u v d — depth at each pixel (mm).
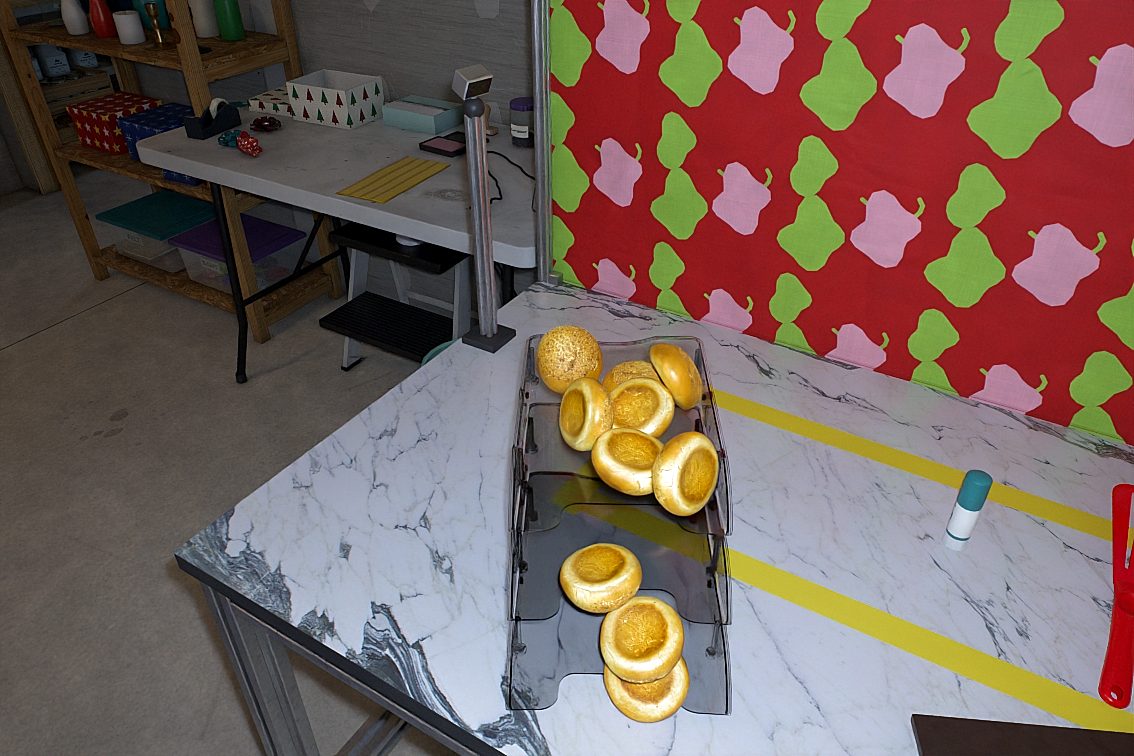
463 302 2235
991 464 977
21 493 2056
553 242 1335
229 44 2336
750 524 895
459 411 1068
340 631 779
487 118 2070
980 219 969
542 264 1351
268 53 2338
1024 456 989
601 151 1200
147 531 1945
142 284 2980
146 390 2426
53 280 3008
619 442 750
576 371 855
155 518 1981
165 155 1984
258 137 2076
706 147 1109
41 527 1957
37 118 2666
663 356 796
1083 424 1024
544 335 877
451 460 986
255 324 2599
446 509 916
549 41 1153
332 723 1530
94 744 1497
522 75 2069
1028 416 1054
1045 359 1009
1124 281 920
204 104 2204
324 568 845
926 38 905
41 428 2276
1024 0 841
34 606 1760
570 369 855
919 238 1018
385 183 1804
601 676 737
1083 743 655
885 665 746
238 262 2475
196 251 2649
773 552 861
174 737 1507
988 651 758
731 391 1103
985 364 1052
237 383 2454
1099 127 861
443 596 814
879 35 929
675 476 687
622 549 725
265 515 909
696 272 1217
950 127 937
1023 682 730
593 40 1119
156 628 1711
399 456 993
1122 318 940
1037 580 828
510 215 1662
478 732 692
